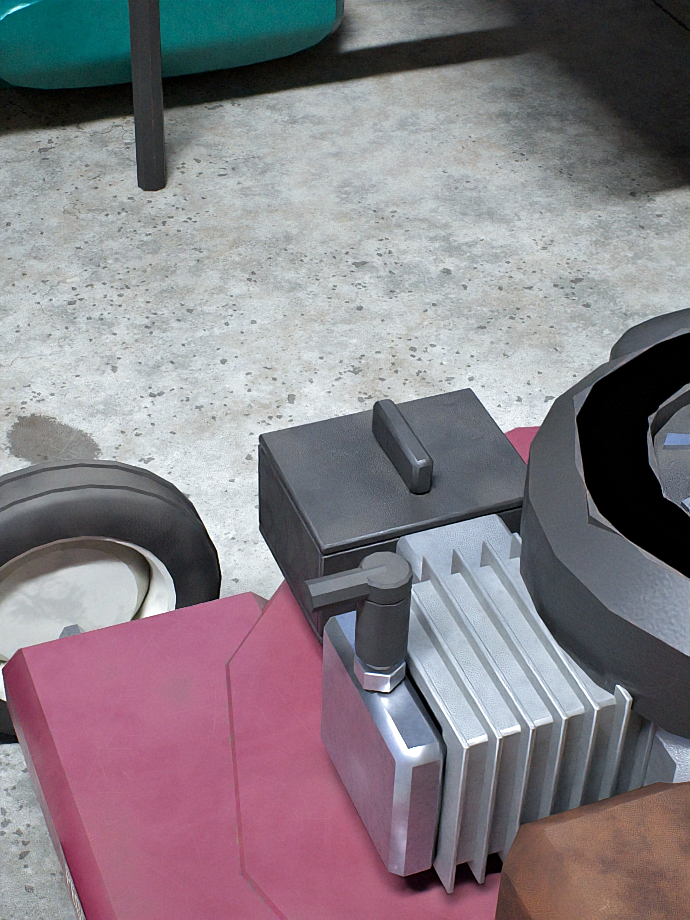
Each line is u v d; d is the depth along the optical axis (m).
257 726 0.925
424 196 1.632
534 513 0.819
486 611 0.831
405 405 0.988
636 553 0.769
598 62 1.858
